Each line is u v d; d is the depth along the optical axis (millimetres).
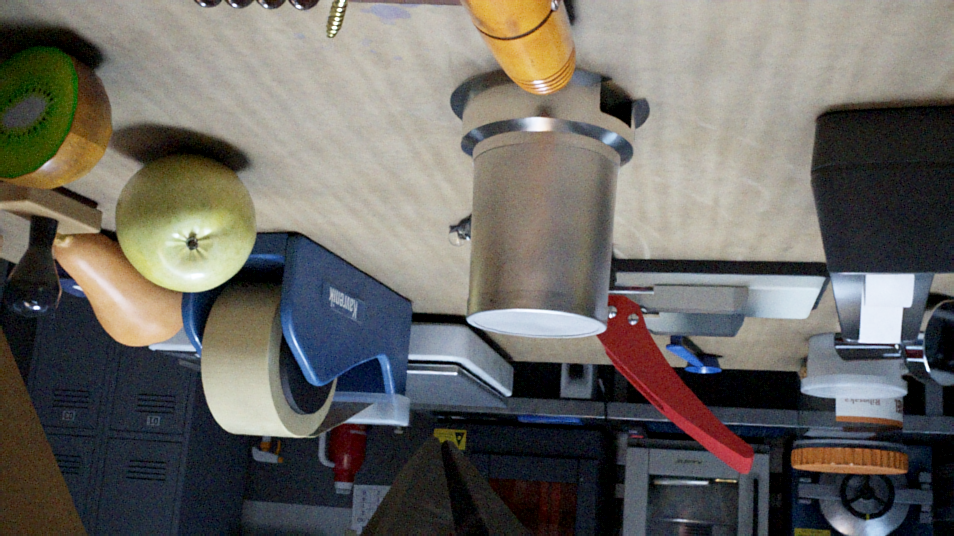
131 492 2907
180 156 498
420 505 158
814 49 356
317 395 696
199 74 416
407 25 362
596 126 391
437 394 1015
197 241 483
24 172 384
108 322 703
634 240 612
